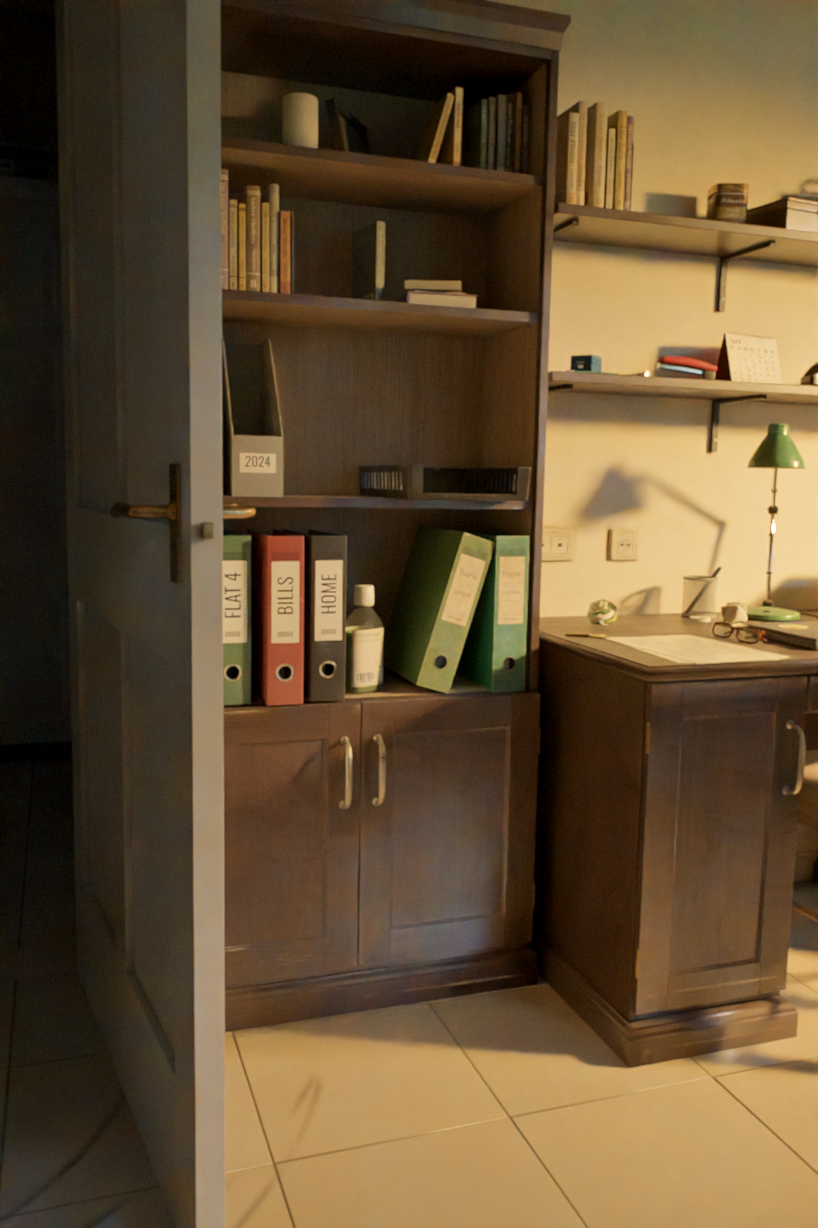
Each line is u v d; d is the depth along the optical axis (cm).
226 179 187.3
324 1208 151.7
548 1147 166.7
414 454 229.4
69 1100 176.8
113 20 153.5
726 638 215.7
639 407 249.2
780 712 192.7
